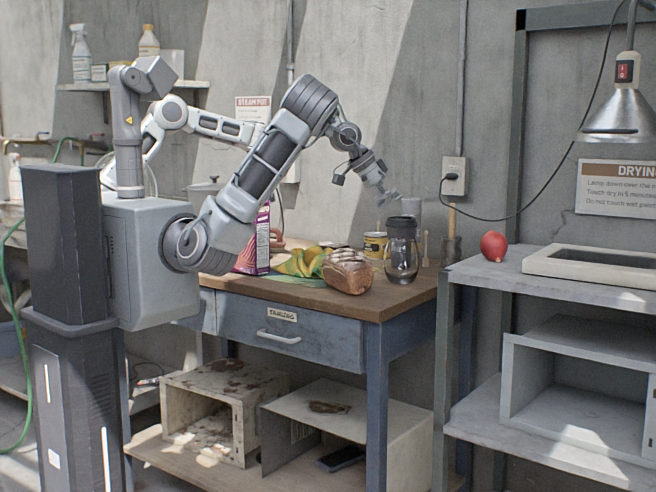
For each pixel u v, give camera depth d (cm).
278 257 218.6
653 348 161.1
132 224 136.4
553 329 175.3
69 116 324.4
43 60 329.8
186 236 134.0
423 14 206.7
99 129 312.0
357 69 223.9
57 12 316.9
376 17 216.6
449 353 169.3
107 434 142.6
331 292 176.1
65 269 134.2
